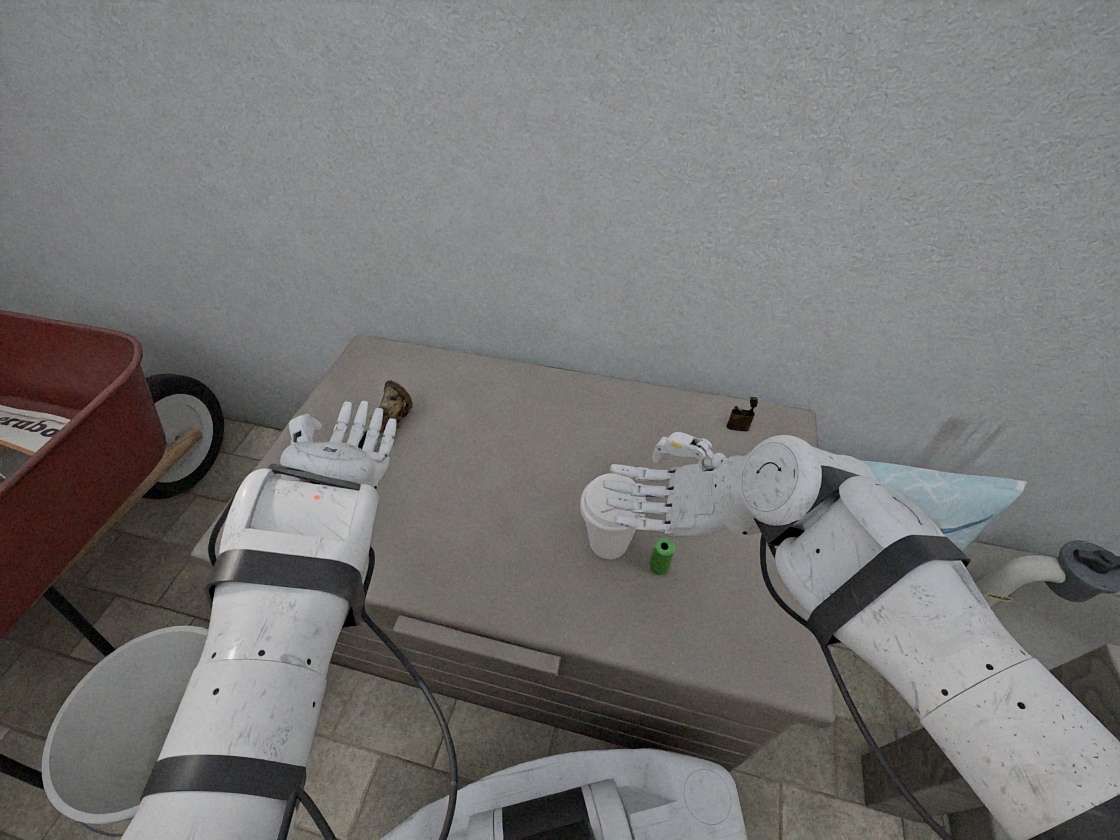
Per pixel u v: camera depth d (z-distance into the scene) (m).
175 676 1.090
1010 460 1.073
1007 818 0.303
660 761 0.792
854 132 0.727
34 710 1.191
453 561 0.814
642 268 0.960
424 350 1.120
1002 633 0.341
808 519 0.446
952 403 1.008
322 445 0.498
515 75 0.778
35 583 0.936
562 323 1.099
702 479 0.577
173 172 1.060
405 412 0.978
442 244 1.028
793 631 0.740
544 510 0.869
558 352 1.161
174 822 0.274
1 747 1.146
